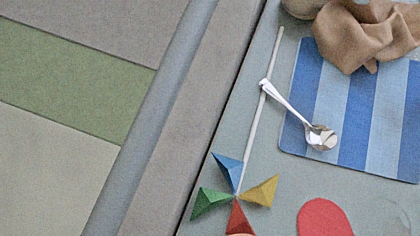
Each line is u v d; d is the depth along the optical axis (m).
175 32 0.519
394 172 0.653
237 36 0.667
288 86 0.705
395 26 0.689
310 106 0.689
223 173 0.642
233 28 0.672
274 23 0.745
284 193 0.646
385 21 0.671
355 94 0.696
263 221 0.632
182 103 0.629
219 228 0.628
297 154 0.662
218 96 0.634
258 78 0.710
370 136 0.672
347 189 0.649
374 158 0.661
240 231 0.609
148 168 0.596
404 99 0.694
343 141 0.669
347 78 0.706
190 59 0.513
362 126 0.678
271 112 0.690
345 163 0.658
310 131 0.662
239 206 0.611
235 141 0.673
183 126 0.617
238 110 0.691
